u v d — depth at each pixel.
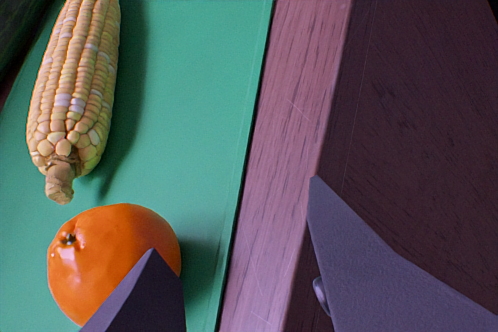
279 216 0.284
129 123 0.391
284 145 0.306
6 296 0.368
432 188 0.433
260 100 0.335
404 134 0.404
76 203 0.377
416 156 0.416
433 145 0.443
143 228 0.273
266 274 0.271
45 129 0.356
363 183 0.349
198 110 0.357
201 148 0.338
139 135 0.378
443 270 0.433
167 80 0.392
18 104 0.496
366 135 0.359
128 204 0.283
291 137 0.307
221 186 0.313
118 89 0.420
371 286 0.074
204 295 0.282
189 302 0.284
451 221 0.456
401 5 0.423
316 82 0.317
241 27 0.377
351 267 0.080
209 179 0.321
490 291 0.513
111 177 0.371
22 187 0.424
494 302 0.518
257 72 0.345
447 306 0.064
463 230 0.475
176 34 0.415
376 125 0.371
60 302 0.275
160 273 0.121
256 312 0.264
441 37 0.482
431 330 0.062
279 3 0.372
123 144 0.382
